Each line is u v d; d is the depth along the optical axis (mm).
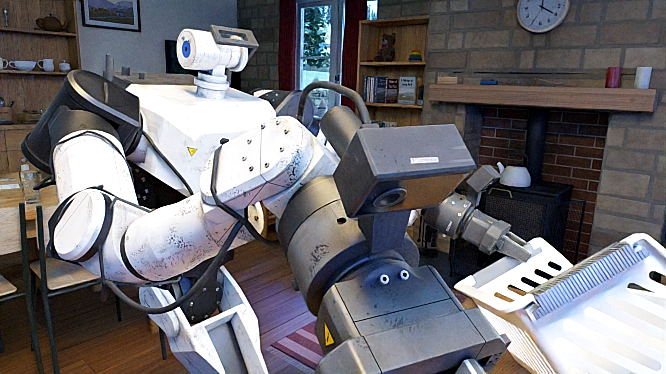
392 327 263
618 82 2574
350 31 4196
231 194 367
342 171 264
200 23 4982
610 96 2556
